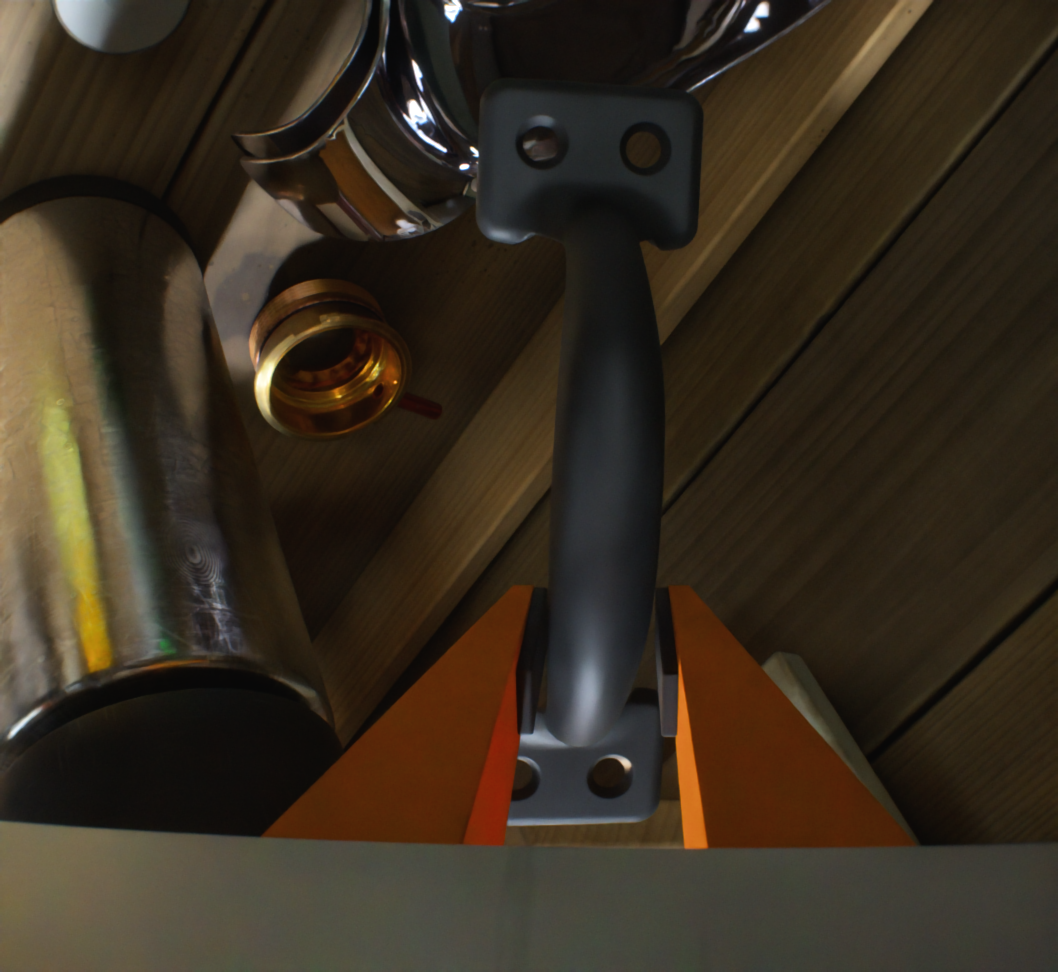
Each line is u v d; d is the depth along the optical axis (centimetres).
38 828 6.9
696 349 40.9
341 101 27.4
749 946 5.8
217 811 19.8
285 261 39.1
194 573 23.5
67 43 31.1
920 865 6.4
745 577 37.3
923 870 6.4
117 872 6.5
